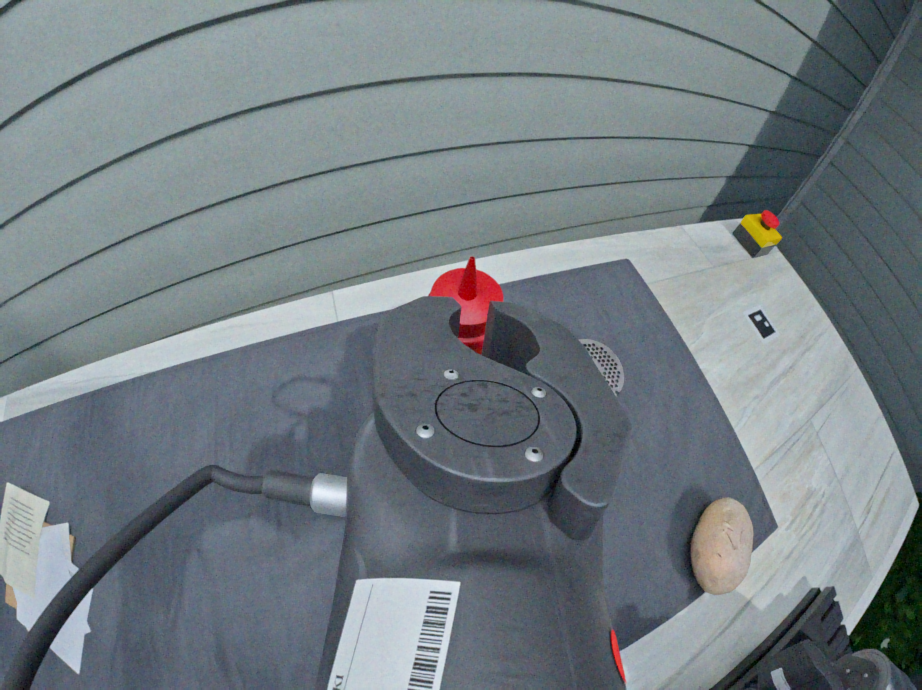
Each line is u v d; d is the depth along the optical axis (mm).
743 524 269
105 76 208
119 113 247
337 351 399
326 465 334
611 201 740
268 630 244
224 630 235
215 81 283
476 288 225
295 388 371
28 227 260
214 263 480
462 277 218
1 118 150
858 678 105
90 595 212
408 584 55
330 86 349
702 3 358
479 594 52
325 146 415
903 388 789
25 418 289
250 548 282
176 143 317
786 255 1235
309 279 601
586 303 464
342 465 336
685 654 250
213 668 212
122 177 306
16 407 293
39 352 401
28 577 186
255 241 487
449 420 79
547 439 77
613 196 728
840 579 273
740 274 539
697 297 495
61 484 264
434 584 54
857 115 698
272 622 249
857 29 389
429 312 135
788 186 1002
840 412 411
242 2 226
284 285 587
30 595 176
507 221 679
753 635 253
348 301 435
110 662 180
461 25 340
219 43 253
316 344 401
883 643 366
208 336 393
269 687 214
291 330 408
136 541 59
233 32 251
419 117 434
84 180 277
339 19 288
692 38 420
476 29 349
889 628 381
